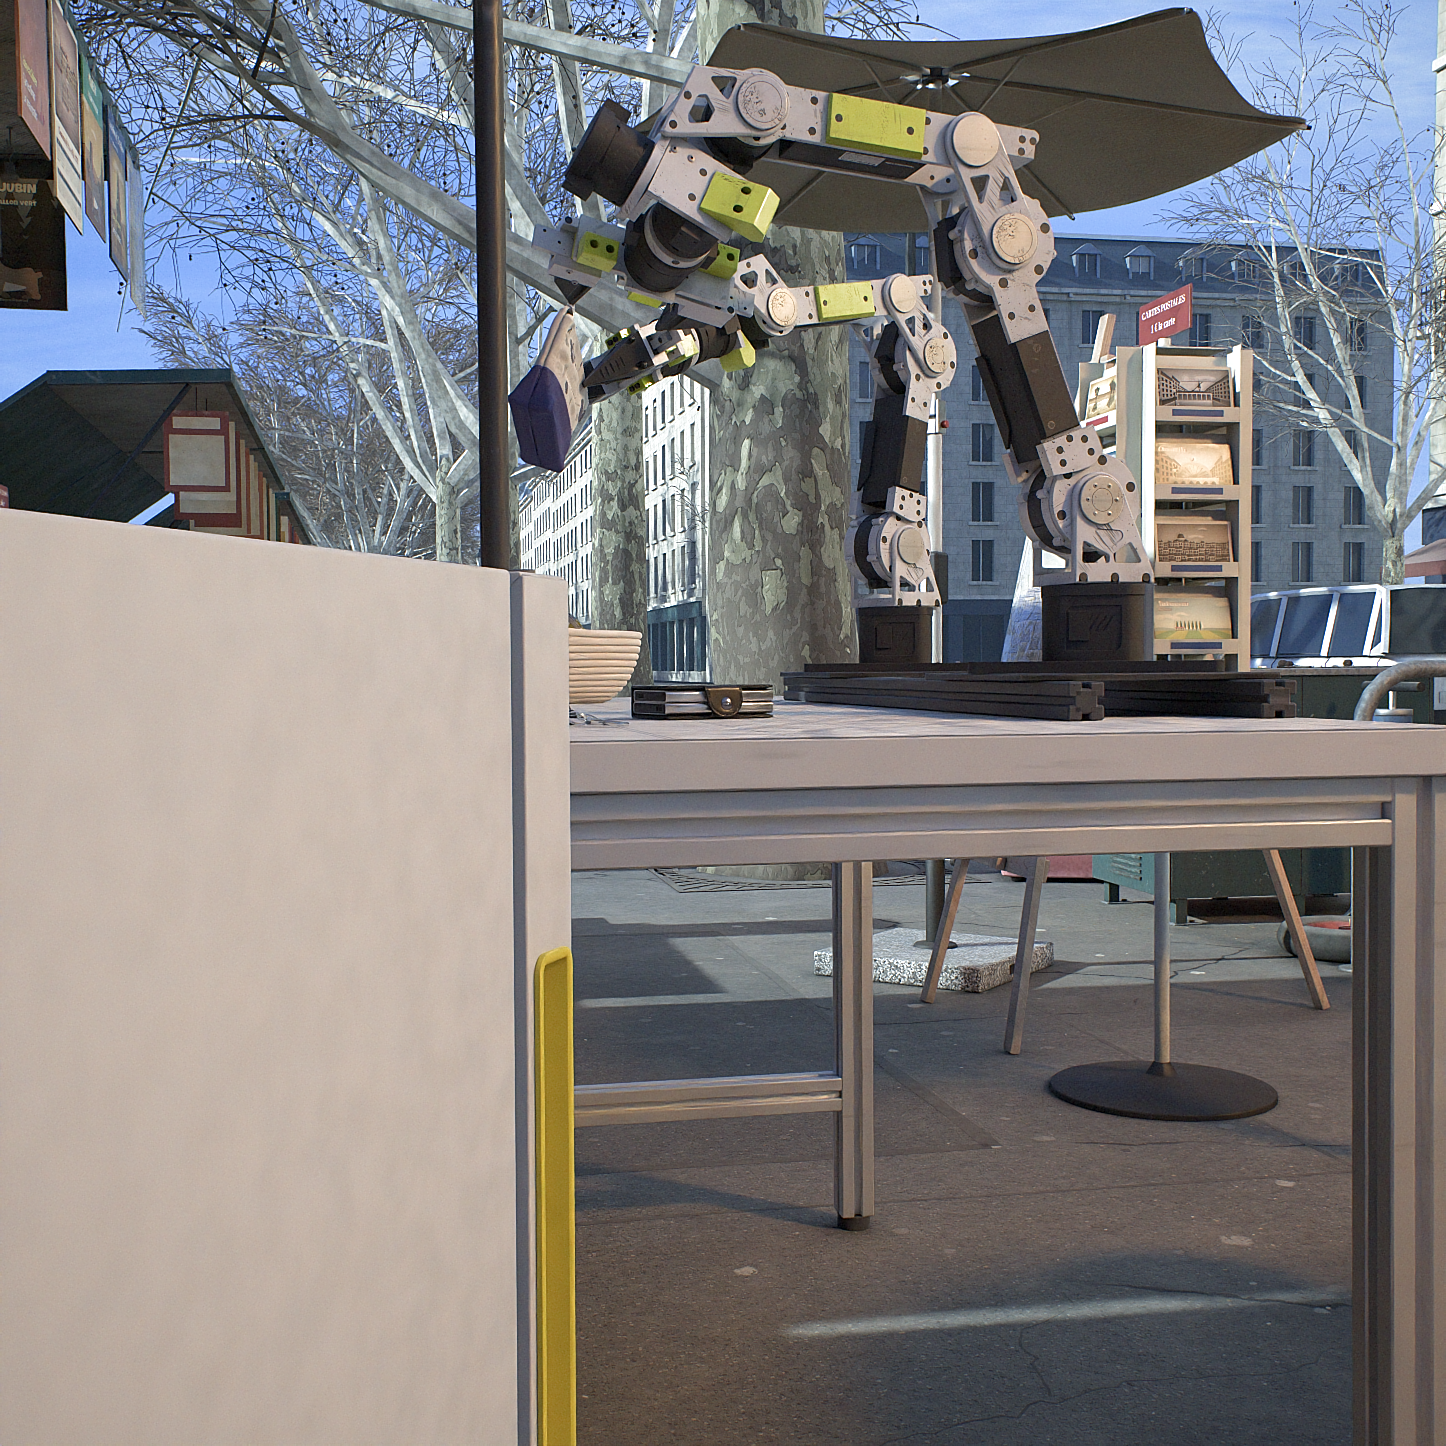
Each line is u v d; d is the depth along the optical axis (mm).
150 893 404
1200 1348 2048
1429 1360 1166
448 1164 550
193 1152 421
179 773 414
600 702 2078
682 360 1741
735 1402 1902
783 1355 2029
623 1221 2517
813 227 5309
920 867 6835
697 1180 2715
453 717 551
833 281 6599
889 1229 2476
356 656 493
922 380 1992
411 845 525
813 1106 2449
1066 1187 2671
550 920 625
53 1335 374
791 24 6560
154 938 406
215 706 428
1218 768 1106
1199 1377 1965
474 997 566
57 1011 374
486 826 574
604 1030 3833
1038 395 1421
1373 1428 1190
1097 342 3876
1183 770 1101
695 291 1462
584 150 1312
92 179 3013
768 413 6548
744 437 6598
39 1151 369
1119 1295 2217
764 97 1338
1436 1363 1164
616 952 4875
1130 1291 2231
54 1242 374
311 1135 472
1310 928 4696
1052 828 1095
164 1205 411
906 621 1975
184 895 417
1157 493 3072
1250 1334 2090
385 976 510
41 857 369
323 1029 477
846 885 2448
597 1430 1836
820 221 5269
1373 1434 1190
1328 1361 2011
